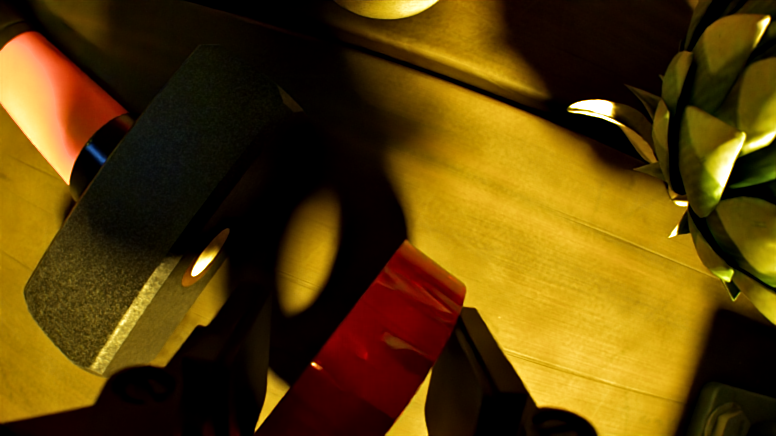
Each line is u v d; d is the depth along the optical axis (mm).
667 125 94
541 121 168
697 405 148
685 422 150
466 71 174
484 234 160
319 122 165
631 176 166
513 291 158
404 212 161
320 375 79
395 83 168
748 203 77
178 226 117
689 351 155
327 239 159
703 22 107
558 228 162
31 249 154
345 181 162
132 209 117
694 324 157
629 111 117
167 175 119
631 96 171
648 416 151
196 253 126
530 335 155
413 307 91
